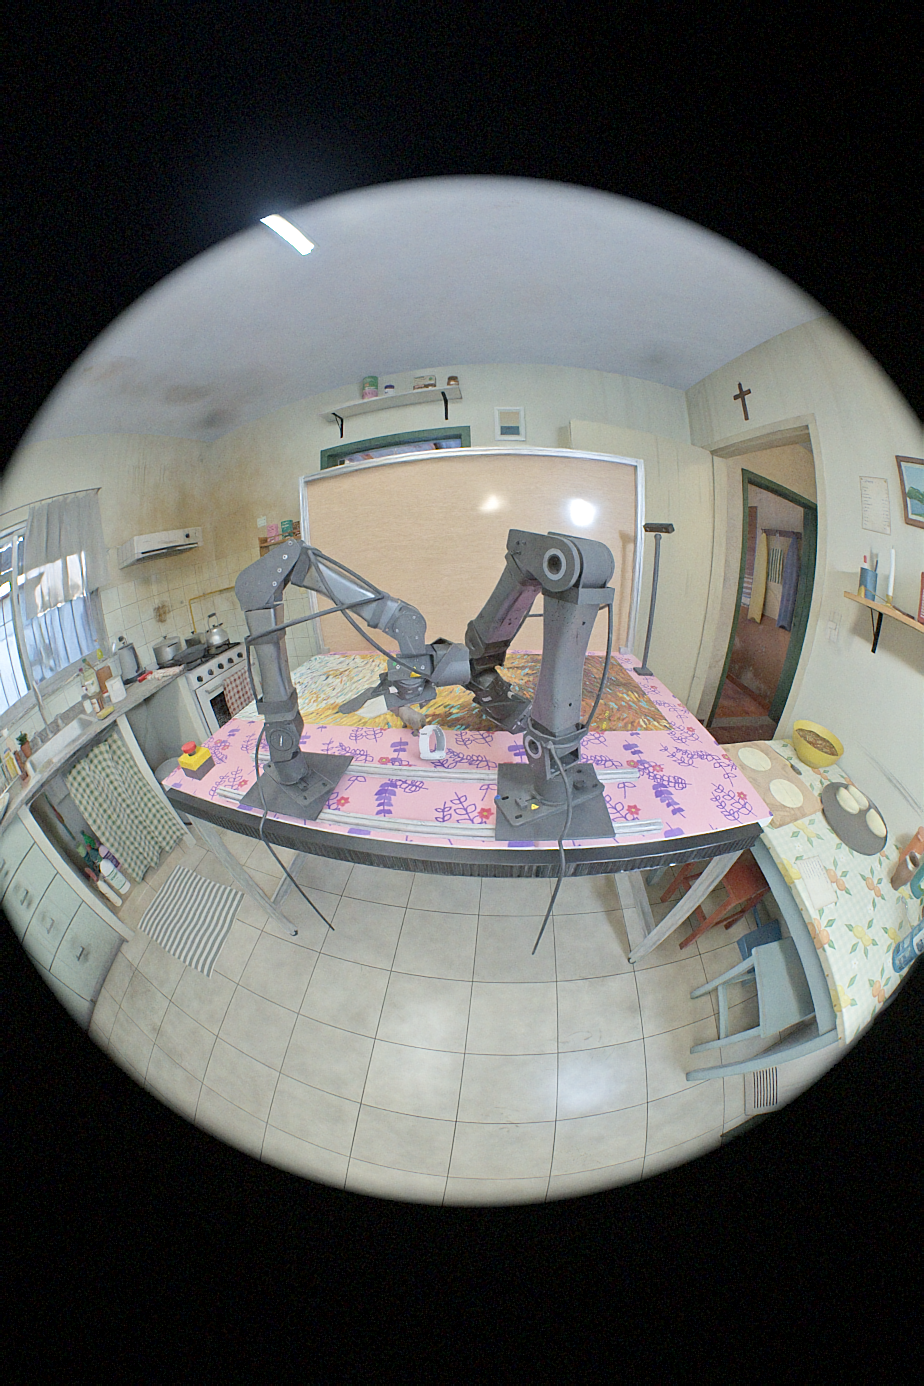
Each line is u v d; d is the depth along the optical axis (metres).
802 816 0.491
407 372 1.320
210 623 1.989
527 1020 0.667
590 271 0.349
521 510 1.086
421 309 0.693
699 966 0.704
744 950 0.662
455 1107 0.343
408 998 0.749
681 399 1.206
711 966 0.682
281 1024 0.536
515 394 1.375
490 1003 0.740
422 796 0.575
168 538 1.210
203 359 0.496
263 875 1.165
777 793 0.581
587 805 0.502
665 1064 0.369
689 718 0.782
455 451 0.979
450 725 0.802
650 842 0.444
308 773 0.561
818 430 0.390
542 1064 0.495
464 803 0.557
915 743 0.255
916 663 0.261
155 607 1.404
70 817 0.611
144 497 1.045
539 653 1.285
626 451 1.283
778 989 0.276
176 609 1.608
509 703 0.597
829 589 0.655
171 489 1.262
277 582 0.392
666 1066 0.360
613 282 0.384
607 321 0.691
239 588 0.375
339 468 1.012
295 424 1.474
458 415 1.468
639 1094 0.284
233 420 1.290
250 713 0.868
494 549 1.161
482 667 0.583
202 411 0.968
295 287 0.316
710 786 0.534
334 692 0.995
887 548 0.304
